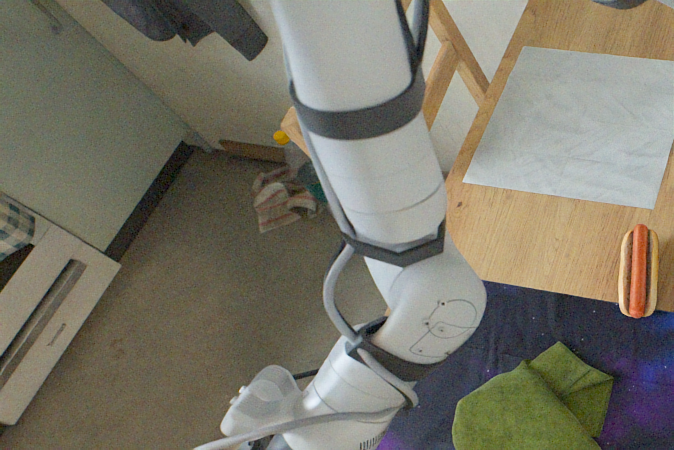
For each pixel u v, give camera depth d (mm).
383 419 505
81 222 1652
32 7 1468
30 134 1508
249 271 1775
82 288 1681
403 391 477
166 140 1838
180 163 1963
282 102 1677
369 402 484
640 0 467
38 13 1482
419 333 456
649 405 714
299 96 349
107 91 1659
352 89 341
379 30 332
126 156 1735
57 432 1607
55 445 1591
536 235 831
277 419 482
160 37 1407
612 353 746
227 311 1723
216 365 1651
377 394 484
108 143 1683
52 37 1517
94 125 1642
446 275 450
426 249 449
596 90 930
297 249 1794
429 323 449
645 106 911
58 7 1520
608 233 822
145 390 1638
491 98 947
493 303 790
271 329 1685
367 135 360
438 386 747
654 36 974
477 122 928
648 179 853
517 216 847
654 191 843
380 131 362
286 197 1871
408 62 392
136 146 1757
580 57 967
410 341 460
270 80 1601
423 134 394
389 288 460
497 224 844
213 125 1870
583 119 910
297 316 1695
